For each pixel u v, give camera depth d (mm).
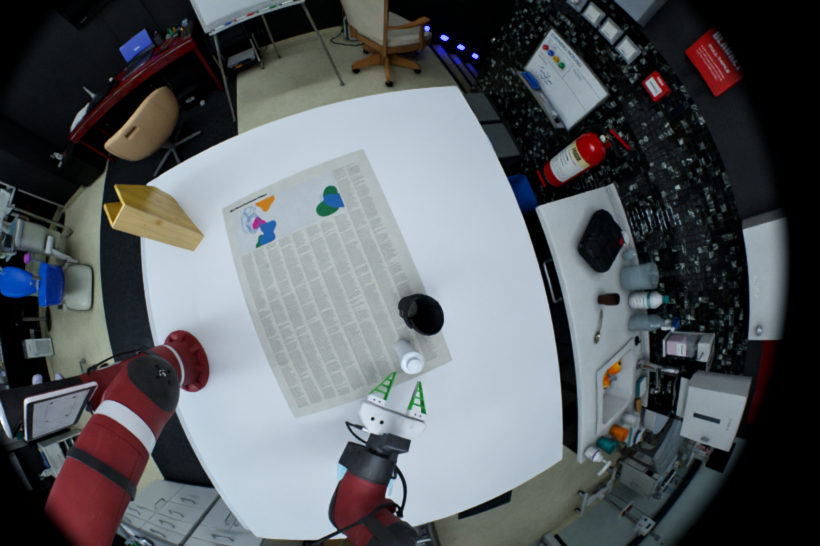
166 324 599
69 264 1299
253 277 628
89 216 1538
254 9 866
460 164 686
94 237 1510
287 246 641
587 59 529
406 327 622
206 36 1153
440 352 615
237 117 1683
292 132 689
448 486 554
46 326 1282
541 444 573
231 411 573
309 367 601
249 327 610
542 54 731
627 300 678
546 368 611
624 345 651
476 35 1919
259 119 1680
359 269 638
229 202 654
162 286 614
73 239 1494
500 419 589
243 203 654
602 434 597
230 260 632
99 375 252
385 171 676
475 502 541
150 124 1036
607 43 390
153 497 835
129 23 627
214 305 614
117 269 1482
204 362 580
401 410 592
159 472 1217
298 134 688
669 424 716
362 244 646
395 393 598
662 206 484
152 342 1419
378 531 194
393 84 1750
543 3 517
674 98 254
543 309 636
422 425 392
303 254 639
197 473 1266
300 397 589
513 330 626
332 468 559
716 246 256
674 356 459
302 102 1706
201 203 653
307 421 580
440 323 417
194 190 658
